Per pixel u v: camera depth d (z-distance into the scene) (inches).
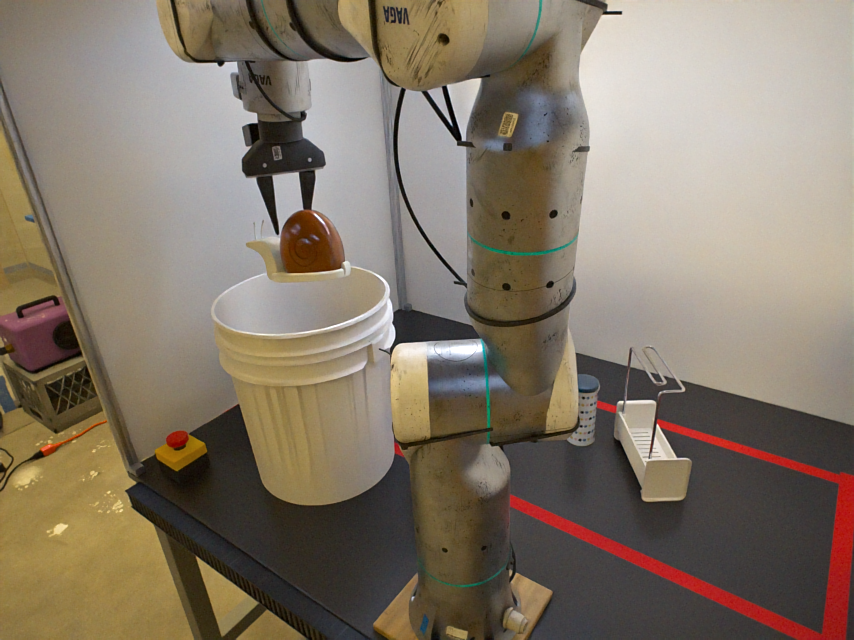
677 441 44.80
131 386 43.65
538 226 18.83
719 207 45.13
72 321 39.05
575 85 17.89
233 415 50.91
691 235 47.18
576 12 16.62
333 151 55.27
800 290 44.06
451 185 59.13
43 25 34.07
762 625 30.74
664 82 43.99
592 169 49.88
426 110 57.40
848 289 42.18
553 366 22.85
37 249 163.86
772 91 40.25
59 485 88.14
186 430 48.58
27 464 93.13
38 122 34.95
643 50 43.98
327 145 54.48
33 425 103.07
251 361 35.04
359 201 59.81
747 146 42.42
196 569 50.03
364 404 38.37
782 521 37.10
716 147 43.63
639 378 53.19
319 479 39.28
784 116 40.40
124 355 42.66
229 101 45.10
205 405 49.60
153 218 42.16
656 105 44.94
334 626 32.02
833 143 39.38
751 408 48.20
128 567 73.32
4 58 32.90
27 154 34.18
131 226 40.97
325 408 36.71
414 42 14.66
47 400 97.85
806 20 37.71
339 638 31.36
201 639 52.42
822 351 44.81
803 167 40.91
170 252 43.84
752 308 46.60
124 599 69.01
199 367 48.25
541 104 17.37
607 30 44.92
